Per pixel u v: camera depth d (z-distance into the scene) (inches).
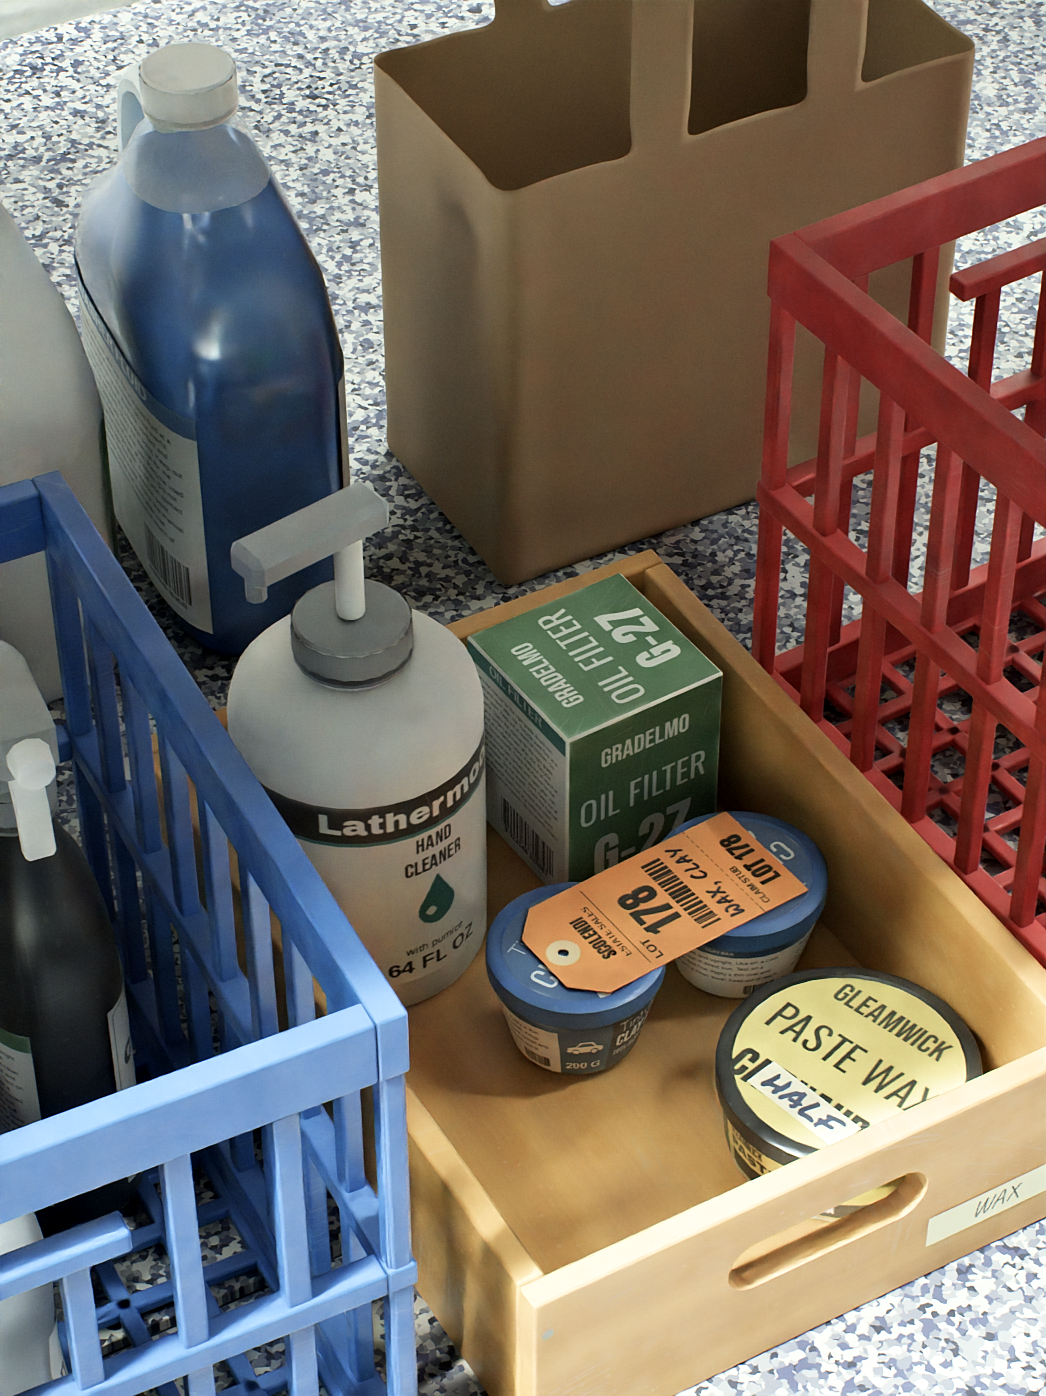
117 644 51.41
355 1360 52.04
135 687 51.21
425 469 70.01
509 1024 57.84
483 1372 53.38
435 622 57.37
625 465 67.76
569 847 60.12
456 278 65.13
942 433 55.59
